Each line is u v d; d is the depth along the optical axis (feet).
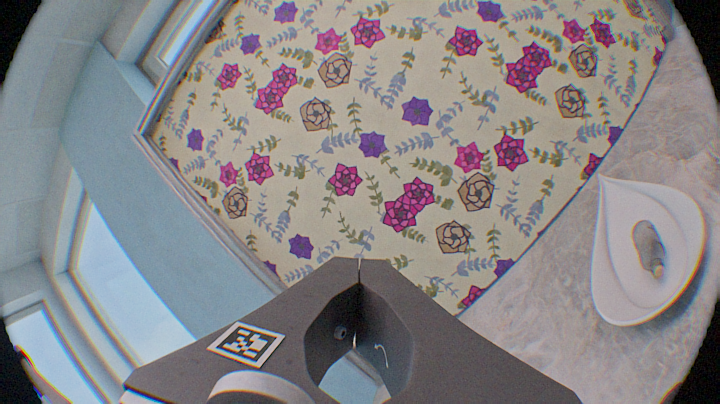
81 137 4.430
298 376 0.176
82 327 5.545
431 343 0.219
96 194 4.451
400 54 2.313
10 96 2.609
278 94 2.586
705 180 0.772
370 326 0.308
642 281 0.939
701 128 0.896
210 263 3.990
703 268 0.595
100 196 4.424
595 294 1.074
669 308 0.707
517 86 2.150
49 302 5.326
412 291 0.303
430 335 0.229
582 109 2.037
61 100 4.240
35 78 3.182
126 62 4.463
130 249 4.368
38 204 4.998
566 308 1.370
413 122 2.373
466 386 0.171
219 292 4.024
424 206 2.451
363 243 2.608
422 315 0.259
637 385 0.623
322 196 2.624
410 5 2.234
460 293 2.461
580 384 0.906
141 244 4.281
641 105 1.821
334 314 0.292
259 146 2.686
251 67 2.602
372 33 2.332
